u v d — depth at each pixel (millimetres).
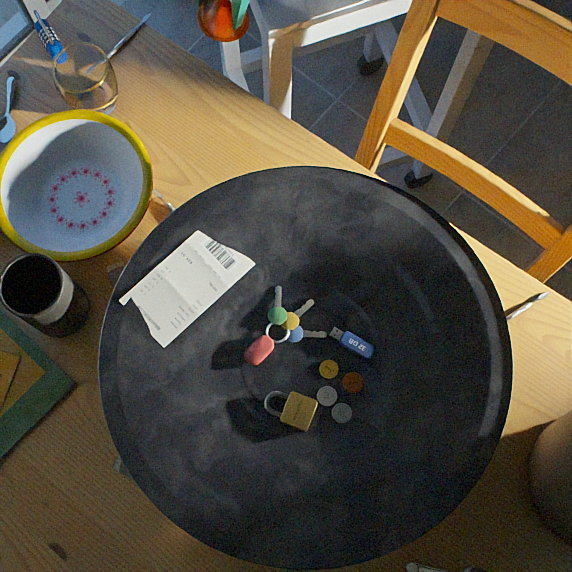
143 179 777
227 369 733
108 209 816
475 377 683
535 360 746
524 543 702
